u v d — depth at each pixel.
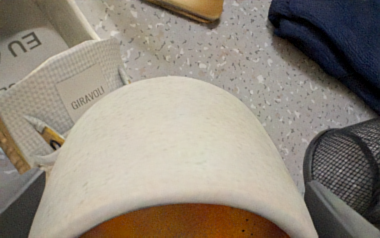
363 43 0.371
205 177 0.068
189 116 0.083
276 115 0.356
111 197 0.065
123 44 0.301
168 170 0.068
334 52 0.366
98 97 0.193
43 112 0.184
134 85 0.099
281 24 0.349
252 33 0.365
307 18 0.339
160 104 0.087
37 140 0.189
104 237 0.087
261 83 0.356
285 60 0.376
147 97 0.091
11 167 0.246
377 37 0.382
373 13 0.382
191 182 0.066
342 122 0.393
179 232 0.090
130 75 0.298
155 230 0.089
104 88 0.196
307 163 0.351
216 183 0.067
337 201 0.089
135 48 0.305
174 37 0.324
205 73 0.330
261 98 0.352
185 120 0.082
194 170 0.069
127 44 0.303
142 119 0.082
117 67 0.209
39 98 0.181
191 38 0.332
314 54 0.359
